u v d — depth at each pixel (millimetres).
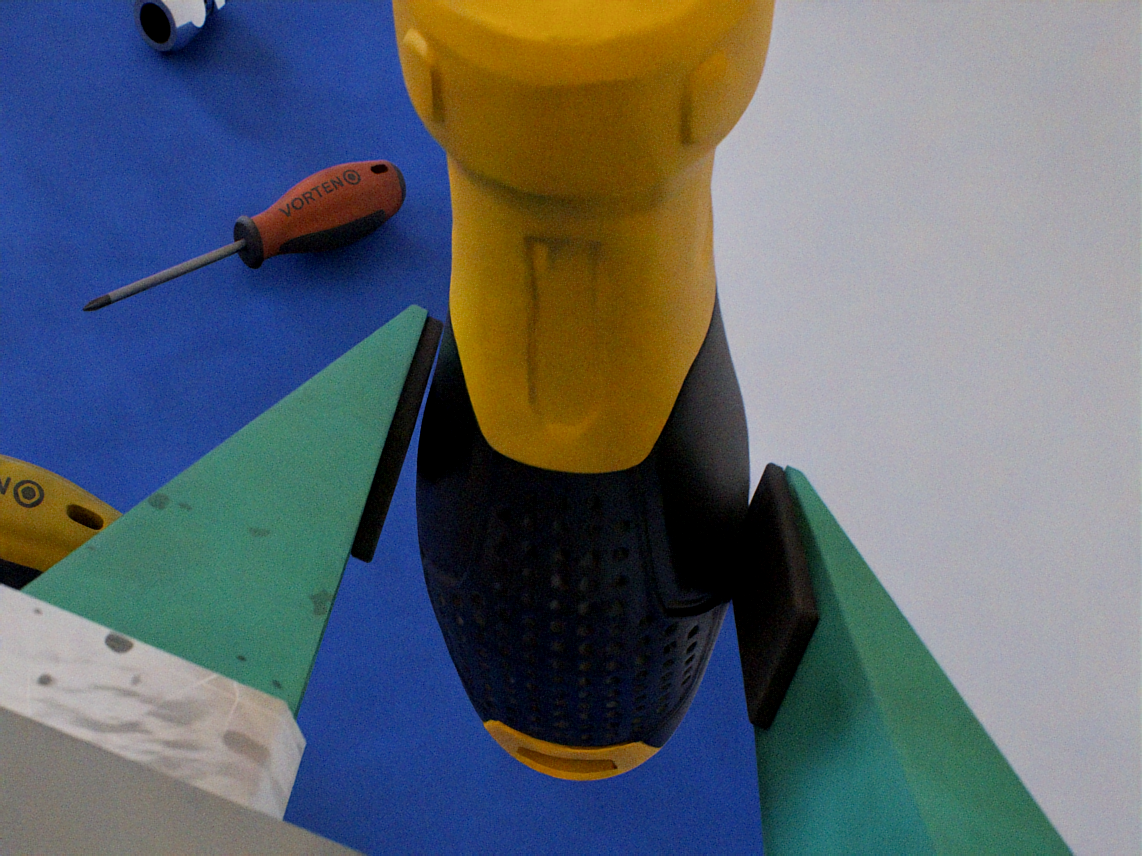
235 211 638
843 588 136
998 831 105
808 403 564
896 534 538
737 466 146
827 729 125
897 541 539
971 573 511
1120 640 464
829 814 119
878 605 136
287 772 73
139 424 574
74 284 600
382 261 644
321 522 106
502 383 129
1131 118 424
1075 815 494
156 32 671
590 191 106
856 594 136
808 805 124
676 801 548
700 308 127
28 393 569
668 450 134
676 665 156
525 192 107
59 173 626
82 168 630
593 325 122
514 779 537
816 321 551
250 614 91
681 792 550
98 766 57
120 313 598
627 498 136
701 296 126
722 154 576
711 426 137
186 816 56
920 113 489
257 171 653
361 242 646
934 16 476
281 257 632
